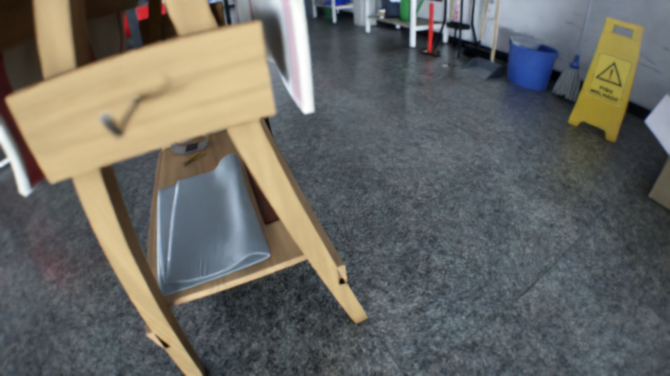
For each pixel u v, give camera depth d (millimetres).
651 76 1252
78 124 185
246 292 676
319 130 1382
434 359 519
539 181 988
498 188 977
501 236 795
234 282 422
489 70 2057
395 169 1105
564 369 441
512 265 704
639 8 1194
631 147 1125
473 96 1659
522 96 1652
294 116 1520
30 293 548
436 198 958
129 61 190
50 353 421
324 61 2352
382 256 773
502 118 1418
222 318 606
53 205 913
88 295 597
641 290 544
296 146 1271
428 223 866
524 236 784
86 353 454
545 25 1838
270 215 543
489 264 718
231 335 570
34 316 491
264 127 887
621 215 787
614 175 968
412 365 512
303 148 1255
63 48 164
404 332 581
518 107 1523
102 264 700
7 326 436
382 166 1125
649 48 1216
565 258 693
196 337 554
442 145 1230
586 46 1603
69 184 1046
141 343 515
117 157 215
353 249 798
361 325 602
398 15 2999
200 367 453
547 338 513
